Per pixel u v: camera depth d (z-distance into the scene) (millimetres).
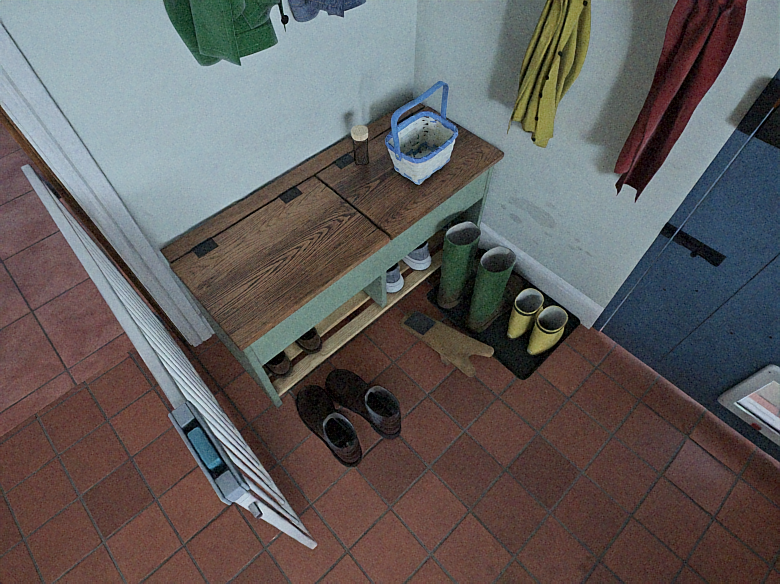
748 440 1405
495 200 1610
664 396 1484
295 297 1148
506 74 1274
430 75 1490
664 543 1259
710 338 1284
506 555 1248
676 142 1044
